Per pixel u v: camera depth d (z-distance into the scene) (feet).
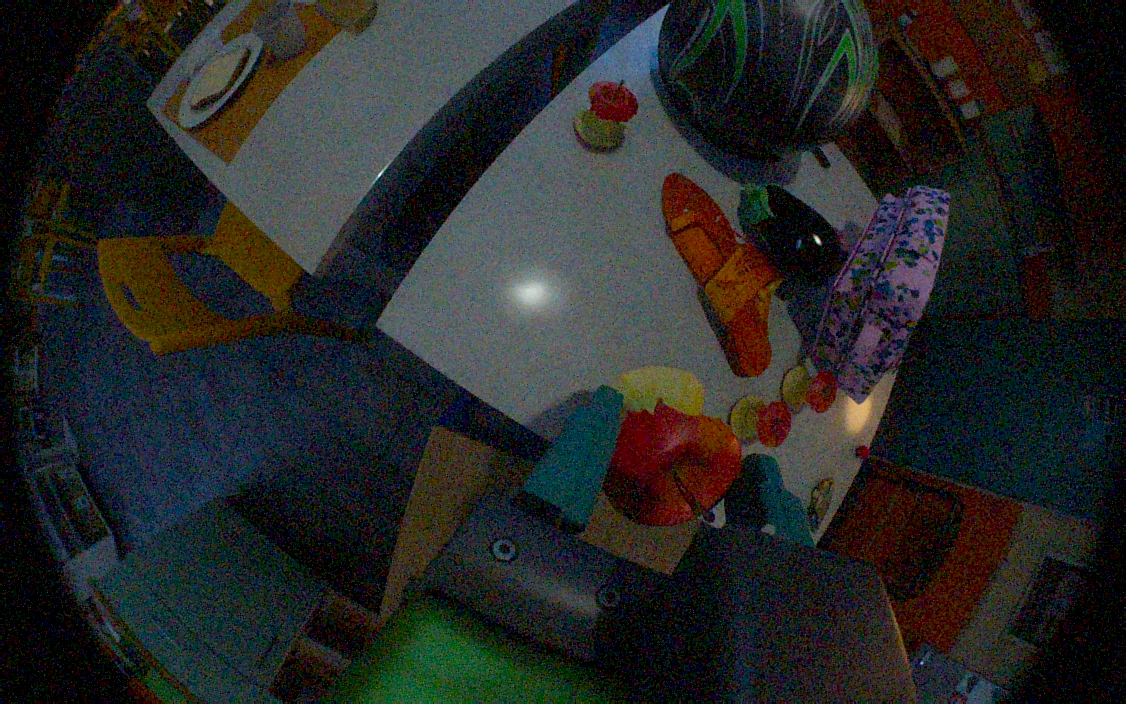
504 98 3.413
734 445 0.361
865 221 1.462
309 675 1.726
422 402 3.338
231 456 2.776
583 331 1.139
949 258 3.268
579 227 1.129
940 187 2.631
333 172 0.948
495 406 1.088
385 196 1.135
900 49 2.080
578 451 0.276
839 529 4.442
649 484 0.353
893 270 0.768
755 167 1.279
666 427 0.353
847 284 0.942
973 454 2.544
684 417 0.356
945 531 2.023
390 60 0.960
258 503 2.855
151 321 0.757
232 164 0.828
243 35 0.683
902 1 1.365
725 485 0.364
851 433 1.453
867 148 4.225
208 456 2.665
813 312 1.354
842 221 1.409
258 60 0.789
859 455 1.420
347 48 0.909
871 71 0.553
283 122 0.876
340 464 3.141
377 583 3.199
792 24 0.528
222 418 2.755
